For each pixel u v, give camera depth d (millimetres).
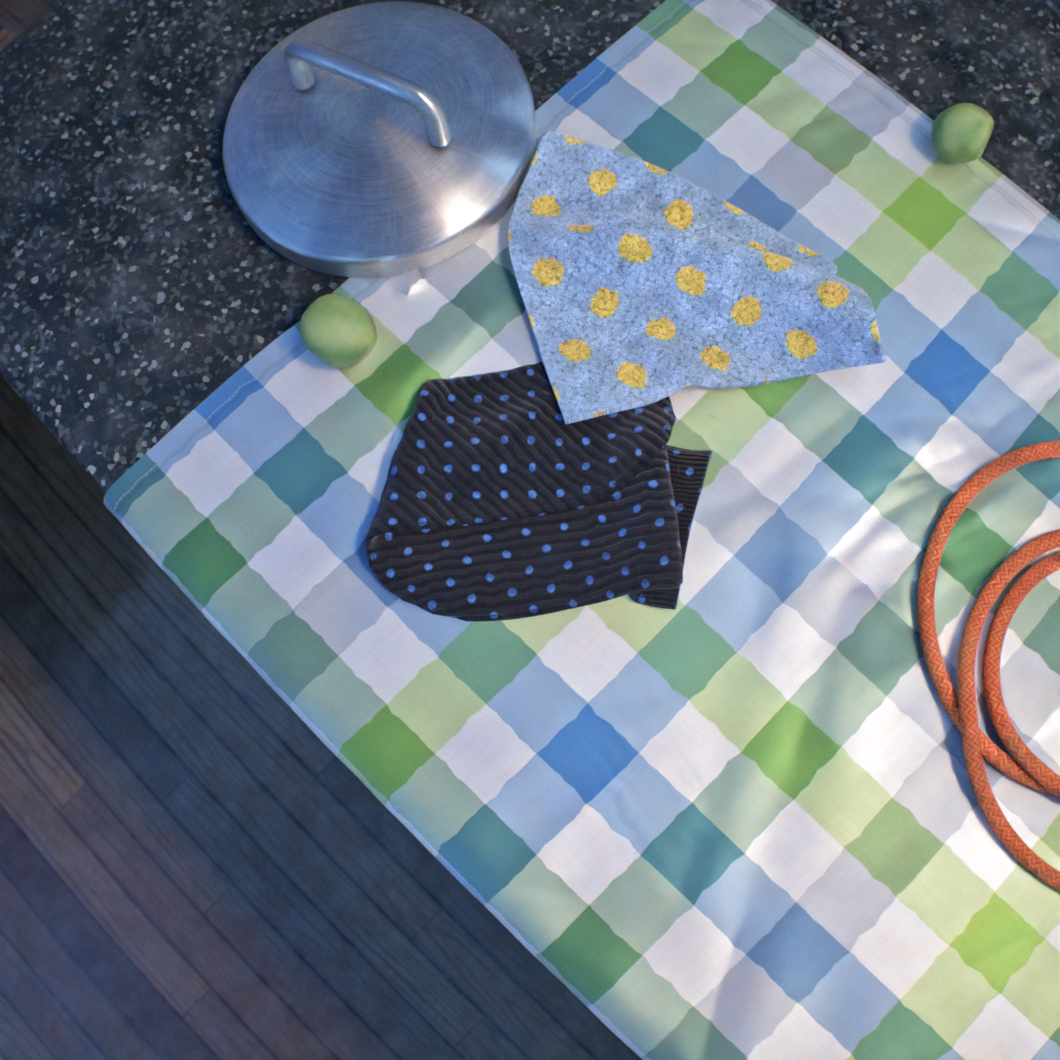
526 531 594
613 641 582
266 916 1446
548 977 1409
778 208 633
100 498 1594
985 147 637
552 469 596
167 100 678
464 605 586
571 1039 1389
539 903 553
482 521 591
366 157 620
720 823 558
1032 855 536
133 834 1480
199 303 642
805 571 584
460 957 1421
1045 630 569
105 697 1526
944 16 660
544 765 570
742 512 594
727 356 608
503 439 595
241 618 594
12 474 1612
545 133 630
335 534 604
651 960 544
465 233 622
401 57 637
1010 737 546
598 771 567
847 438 600
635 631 583
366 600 595
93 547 1577
